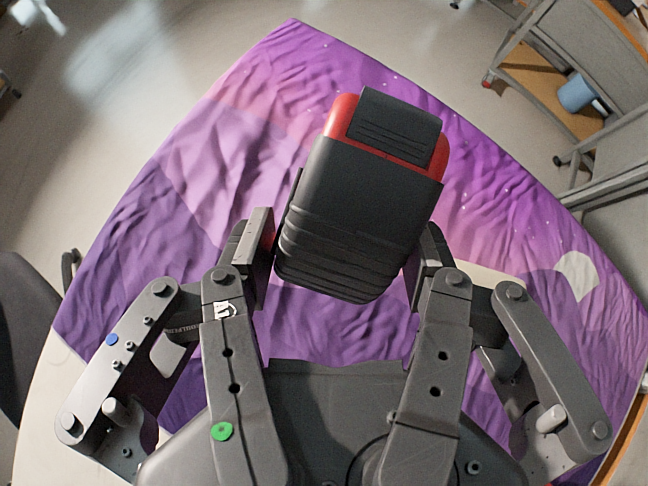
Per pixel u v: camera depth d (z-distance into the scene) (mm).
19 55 1036
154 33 1128
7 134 972
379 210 92
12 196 942
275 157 298
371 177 88
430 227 116
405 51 1231
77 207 982
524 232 317
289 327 277
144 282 268
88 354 249
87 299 256
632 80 654
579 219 1212
